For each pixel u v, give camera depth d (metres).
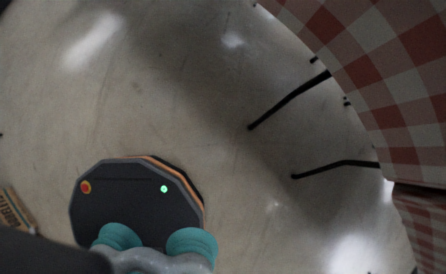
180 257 0.061
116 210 0.445
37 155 0.658
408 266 0.859
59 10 0.650
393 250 0.820
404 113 0.091
